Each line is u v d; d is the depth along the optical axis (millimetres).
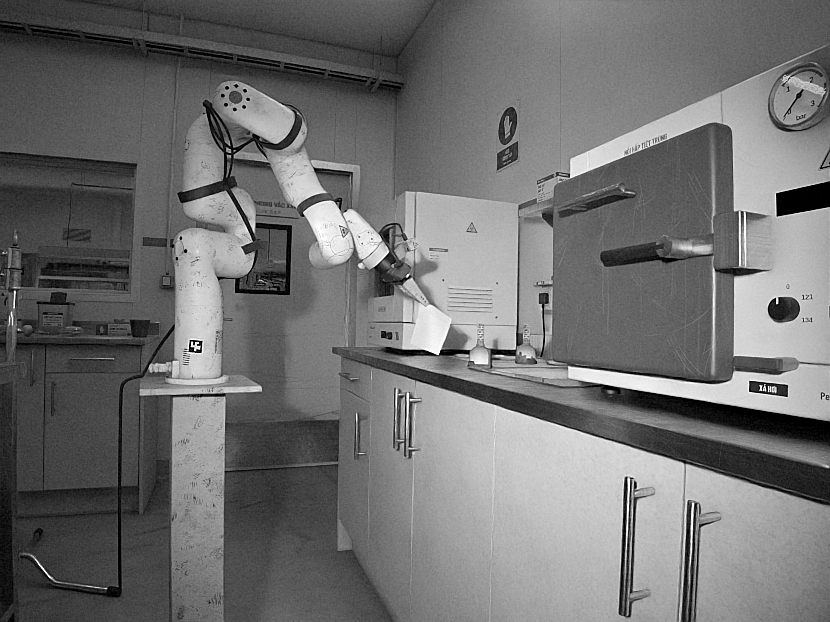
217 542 1018
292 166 1094
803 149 510
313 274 3627
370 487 1793
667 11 1412
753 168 564
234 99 989
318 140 3586
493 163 2369
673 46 1394
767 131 548
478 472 1048
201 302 1014
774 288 539
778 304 517
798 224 515
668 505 595
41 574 1818
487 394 941
